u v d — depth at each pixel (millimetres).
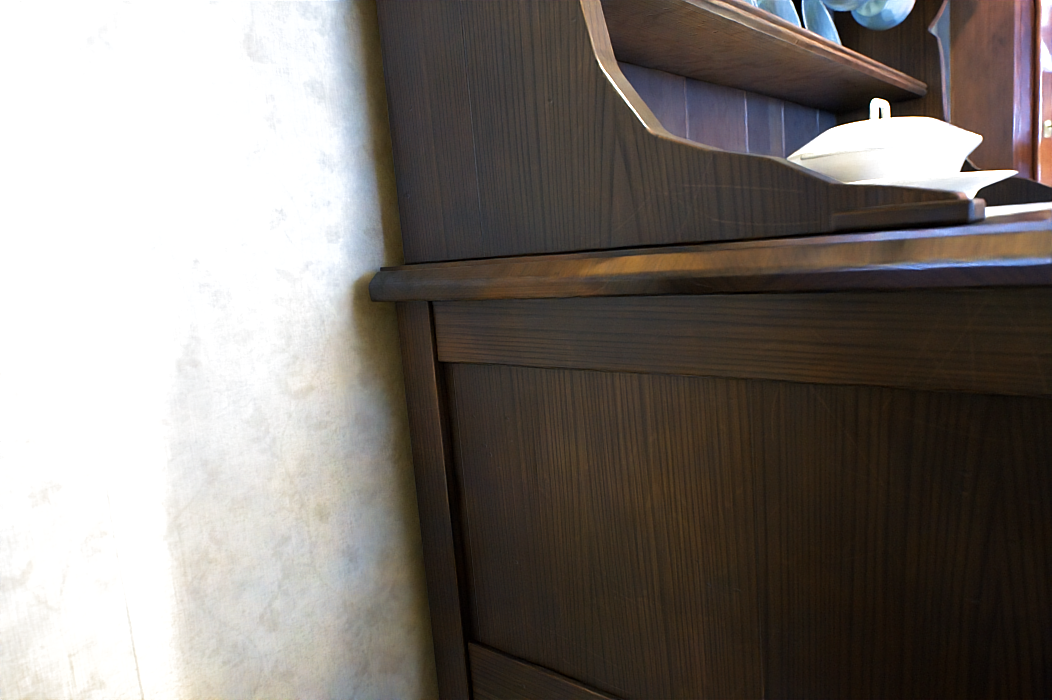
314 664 518
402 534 576
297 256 499
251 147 471
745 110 959
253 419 477
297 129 496
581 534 469
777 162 355
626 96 406
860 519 353
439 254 516
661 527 428
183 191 439
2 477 373
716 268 348
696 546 415
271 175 482
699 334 386
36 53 379
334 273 522
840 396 350
